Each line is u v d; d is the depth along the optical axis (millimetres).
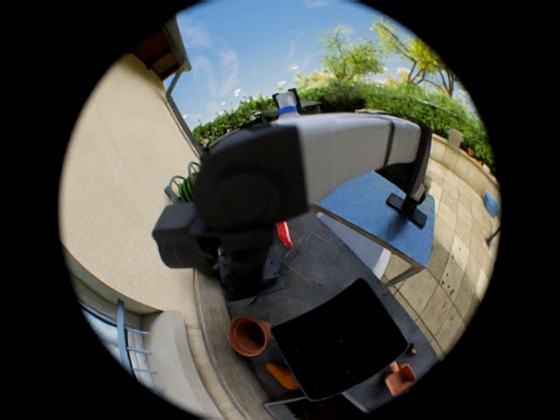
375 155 83
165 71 477
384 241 311
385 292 219
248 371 148
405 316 137
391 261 823
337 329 209
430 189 973
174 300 228
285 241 448
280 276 376
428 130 54
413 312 397
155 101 471
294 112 268
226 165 50
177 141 834
